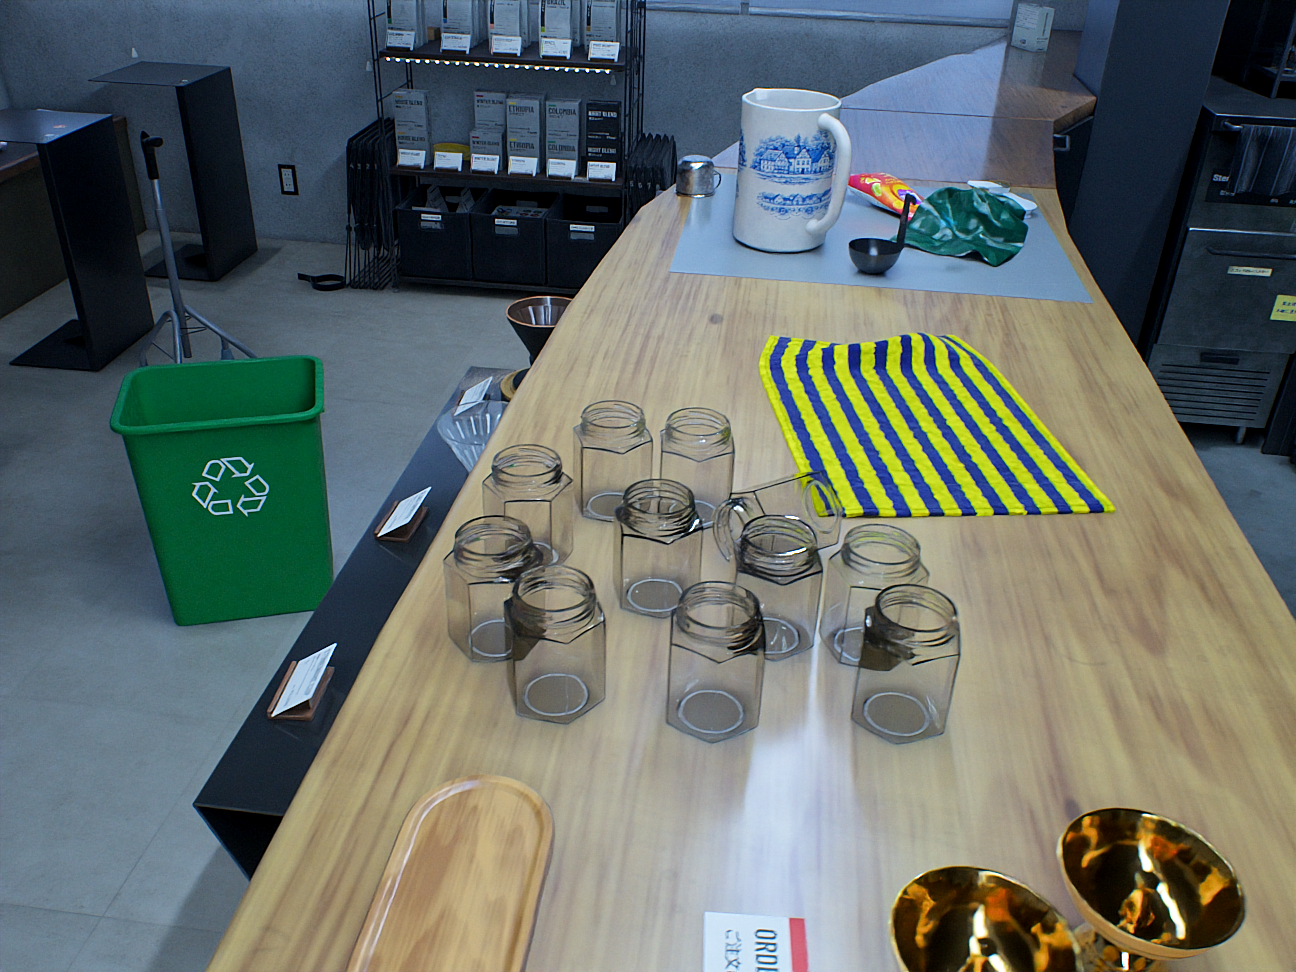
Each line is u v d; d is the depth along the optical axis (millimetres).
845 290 1645
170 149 4487
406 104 3893
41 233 4006
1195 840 667
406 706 855
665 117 4183
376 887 711
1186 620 979
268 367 2450
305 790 781
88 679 2283
